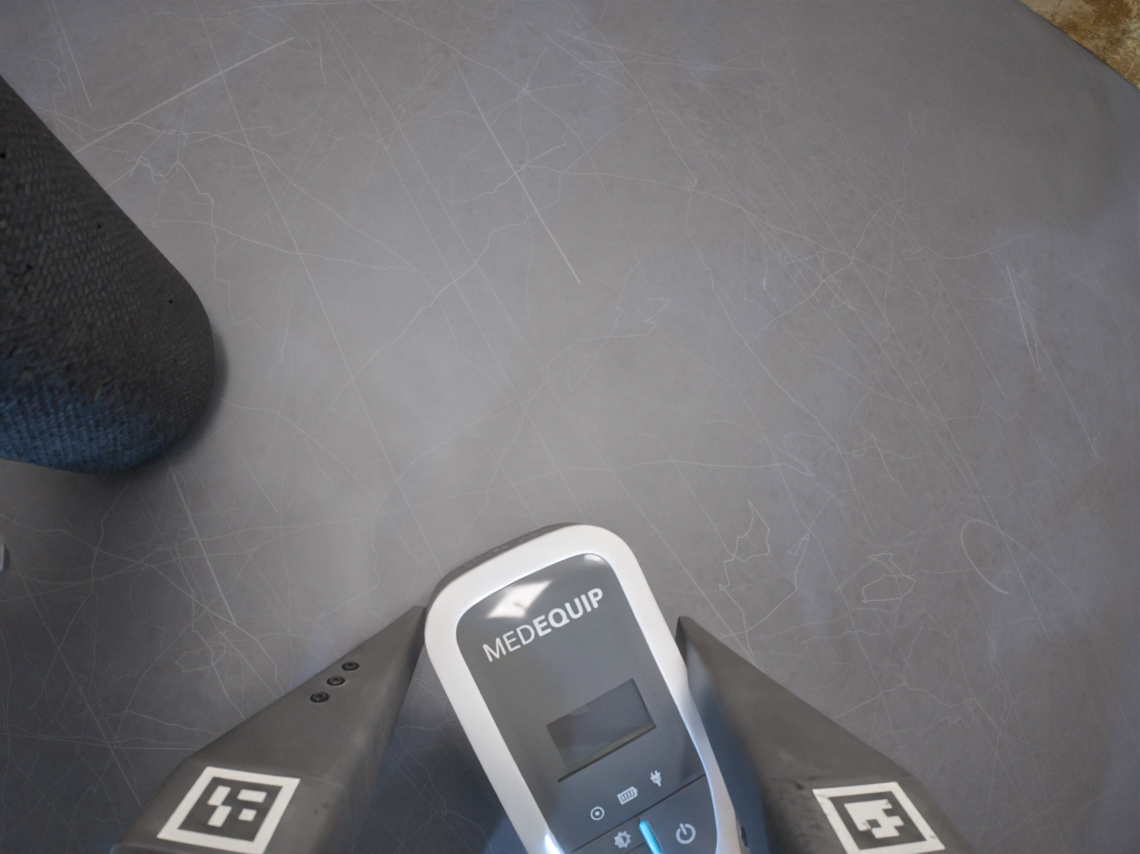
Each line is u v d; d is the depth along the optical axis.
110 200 0.130
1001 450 0.271
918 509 0.255
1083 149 0.334
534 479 0.223
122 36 0.218
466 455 0.219
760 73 0.280
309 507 0.205
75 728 0.175
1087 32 0.351
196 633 0.190
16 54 0.207
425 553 0.211
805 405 0.251
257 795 0.092
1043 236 0.306
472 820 0.198
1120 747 0.261
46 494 0.186
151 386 0.153
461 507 0.216
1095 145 0.339
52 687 0.176
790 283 0.260
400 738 0.198
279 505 0.203
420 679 0.203
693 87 0.269
